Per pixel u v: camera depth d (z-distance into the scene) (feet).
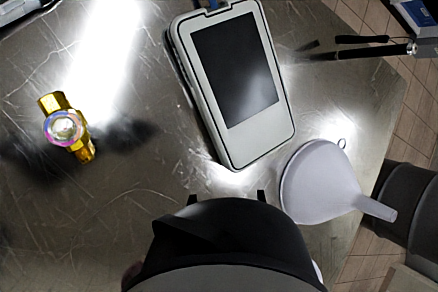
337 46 1.211
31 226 0.753
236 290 0.181
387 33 5.949
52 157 0.749
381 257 8.280
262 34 0.908
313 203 1.148
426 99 7.579
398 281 8.428
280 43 1.052
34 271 0.778
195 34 0.798
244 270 0.200
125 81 0.807
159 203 0.948
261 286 0.187
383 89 1.462
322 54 1.174
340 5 5.020
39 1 0.605
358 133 1.423
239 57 0.887
